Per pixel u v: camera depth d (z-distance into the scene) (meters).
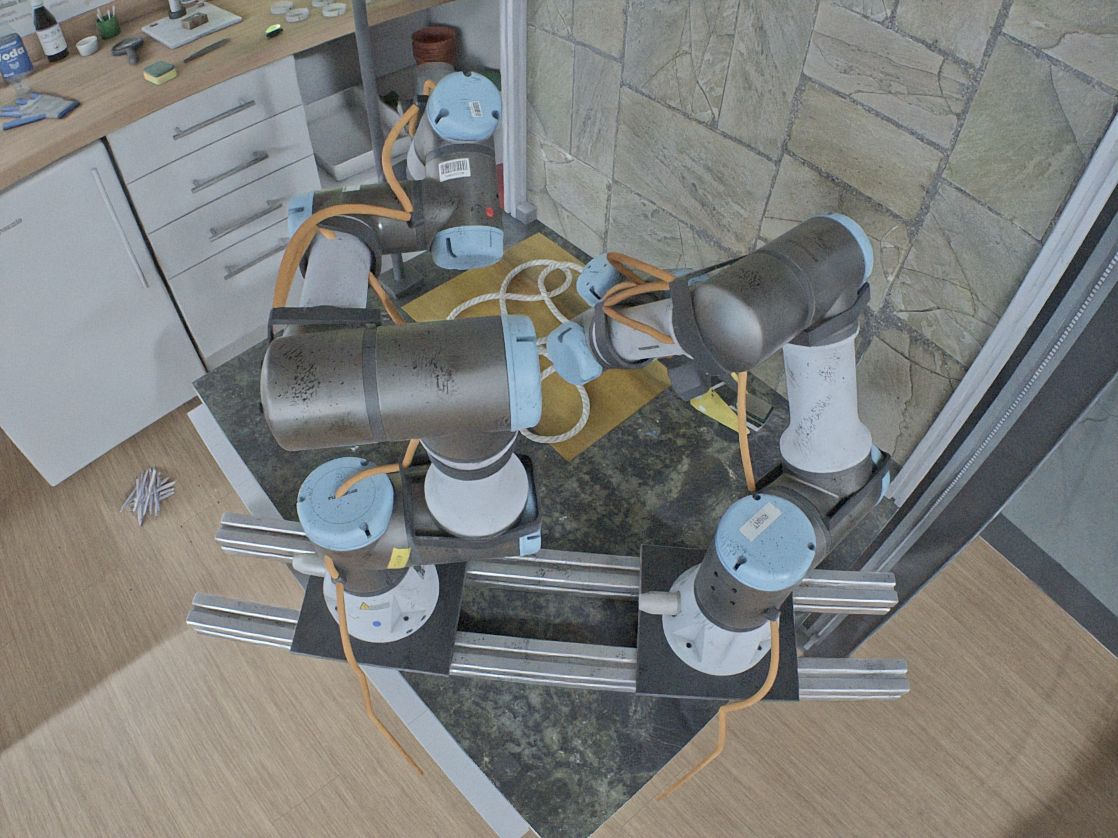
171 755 1.320
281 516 0.891
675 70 0.839
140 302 1.558
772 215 0.857
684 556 0.815
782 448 0.665
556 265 1.164
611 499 0.914
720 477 0.938
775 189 0.830
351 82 2.195
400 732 1.391
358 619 0.713
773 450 0.966
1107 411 1.965
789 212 0.834
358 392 0.414
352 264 0.515
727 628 0.673
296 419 0.415
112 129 1.216
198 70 1.293
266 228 1.698
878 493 0.669
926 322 0.760
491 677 0.760
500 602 0.825
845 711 1.421
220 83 1.357
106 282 1.456
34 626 1.468
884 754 1.357
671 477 0.936
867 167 0.712
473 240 0.572
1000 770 1.311
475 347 0.423
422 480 0.642
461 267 0.617
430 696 0.754
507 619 0.812
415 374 0.417
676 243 1.025
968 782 1.302
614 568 0.815
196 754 1.328
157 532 1.651
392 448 0.956
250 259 1.721
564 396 1.015
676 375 0.888
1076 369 0.694
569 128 1.060
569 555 0.820
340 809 1.284
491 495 0.562
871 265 0.559
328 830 1.256
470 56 2.164
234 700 1.409
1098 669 1.440
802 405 0.616
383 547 0.623
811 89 0.709
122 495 1.712
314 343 0.423
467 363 0.420
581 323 0.689
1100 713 1.370
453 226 0.572
